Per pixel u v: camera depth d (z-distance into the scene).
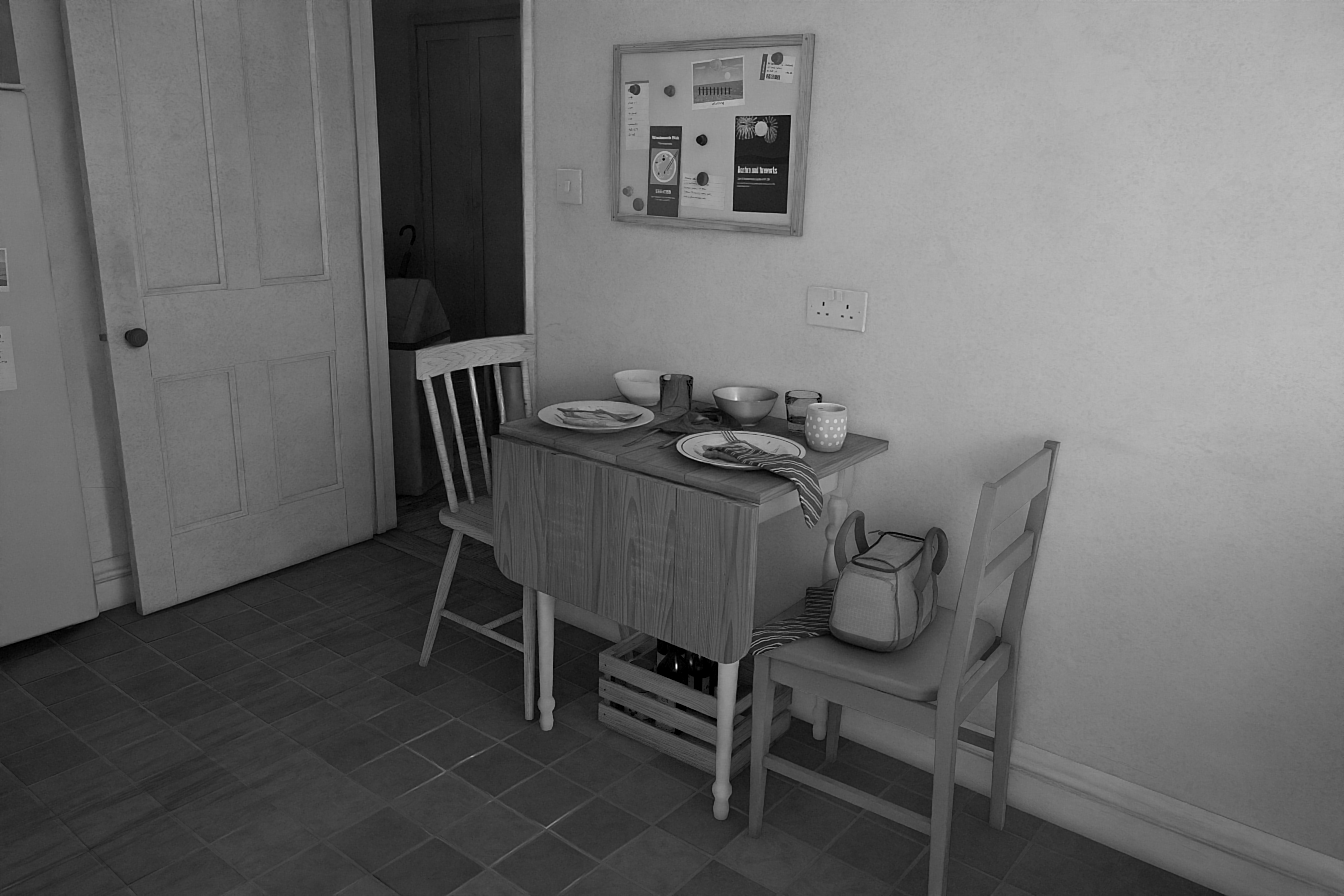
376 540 3.556
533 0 2.602
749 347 2.399
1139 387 1.870
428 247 6.651
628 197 2.524
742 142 2.285
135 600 3.028
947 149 2.006
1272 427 1.747
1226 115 1.697
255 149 2.948
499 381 2.689
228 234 2.917
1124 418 1.897
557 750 2.340
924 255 2.080
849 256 2.187
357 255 3.291
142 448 2.827
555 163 2.670
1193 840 1.955
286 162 3.036
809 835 2.073
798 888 1.919
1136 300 1.843
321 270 3.204
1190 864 1.967
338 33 3.085
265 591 3.128
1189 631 1.901
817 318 2.257
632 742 2.382
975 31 1.927
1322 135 1.620
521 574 2.254
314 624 2.922
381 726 2.416
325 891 1.873
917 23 1.993
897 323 2.148
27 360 2.542
